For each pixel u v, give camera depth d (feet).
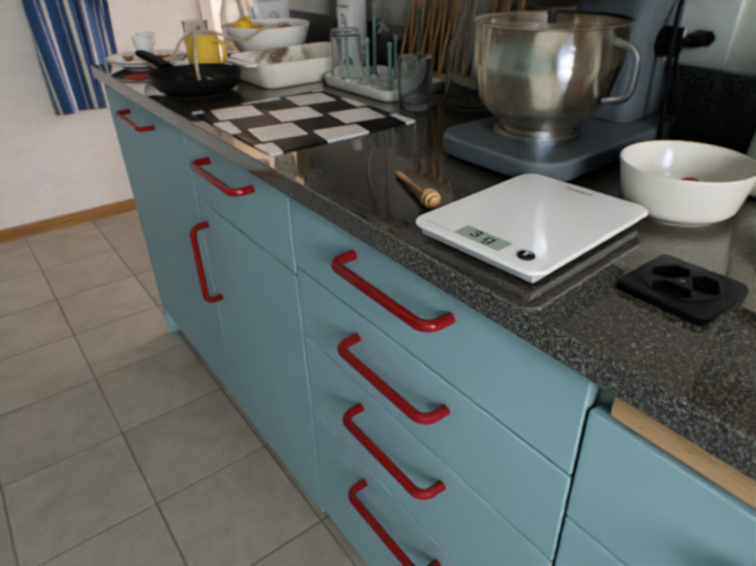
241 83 4.431
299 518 4.534
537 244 1.873
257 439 5.260
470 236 1.929
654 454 1.540
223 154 3.221
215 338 5.050
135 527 4.499
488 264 1.910
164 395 5.798
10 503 4.722
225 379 5.253
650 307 1.672
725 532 1.442
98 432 5.378
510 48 2.352
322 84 4.355
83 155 9.081
